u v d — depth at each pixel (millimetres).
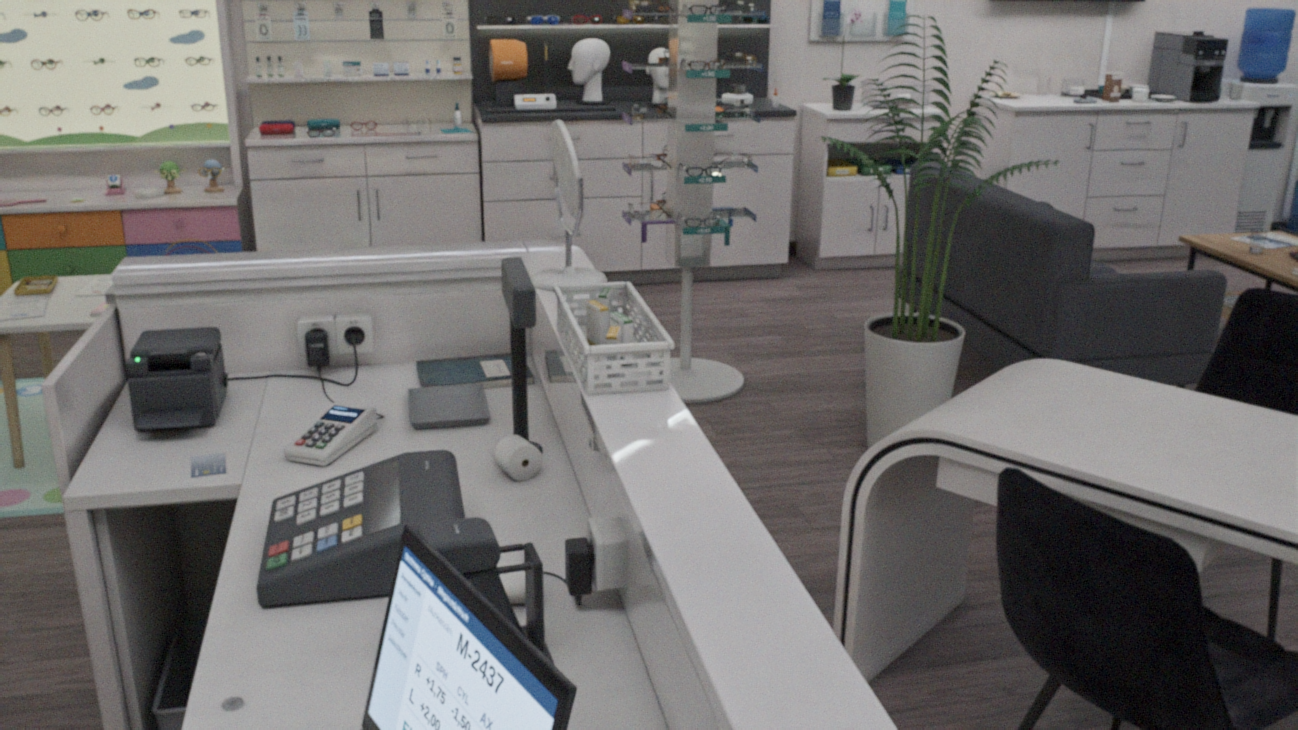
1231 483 2220
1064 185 6470
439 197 5834
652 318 1713
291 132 5721
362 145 5671
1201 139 6554
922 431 2485
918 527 2886
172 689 2123
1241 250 5177
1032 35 6651
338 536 1537
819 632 1069
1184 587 1808
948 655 2988
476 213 5901
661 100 5996
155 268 2213
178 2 5619
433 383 2213
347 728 1269
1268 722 2011
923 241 5088
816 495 3848
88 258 5577
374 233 5826
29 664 2900
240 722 1276
